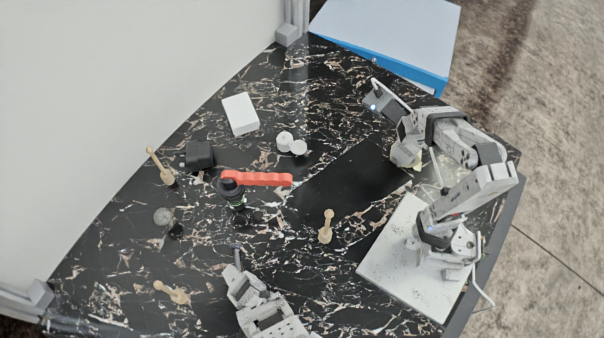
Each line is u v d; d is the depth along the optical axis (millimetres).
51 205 445
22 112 327
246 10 628
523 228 1351
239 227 569
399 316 508
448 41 1303
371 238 569
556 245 1311
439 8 1418
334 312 510
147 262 531
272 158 633
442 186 405
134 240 547
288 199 597
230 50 664
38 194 411
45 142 386
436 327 498
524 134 1597
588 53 2055
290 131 662
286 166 626
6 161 331
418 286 521
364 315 508
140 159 604
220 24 591
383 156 644
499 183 324
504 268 1265
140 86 509
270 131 660
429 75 1200
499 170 326
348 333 494
